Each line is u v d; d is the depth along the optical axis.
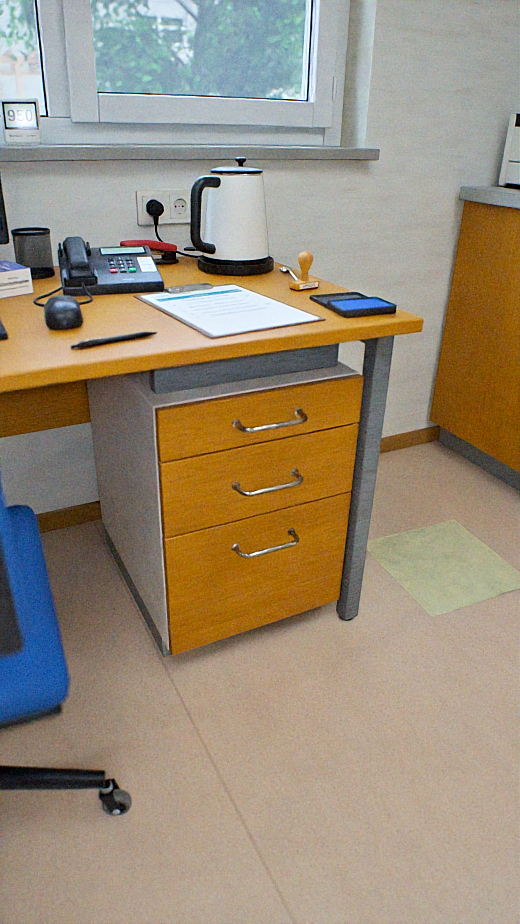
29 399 1.517
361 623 1.489
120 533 1.532
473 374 2.045
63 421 1.582
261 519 1.246
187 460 1.104
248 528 1.241
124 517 1.448
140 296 1.212
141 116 1.520
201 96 1.592
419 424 2.310
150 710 1.253
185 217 1.576
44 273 1.386
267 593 1.349
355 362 2.044
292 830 1.040
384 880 0.968
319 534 1.340
